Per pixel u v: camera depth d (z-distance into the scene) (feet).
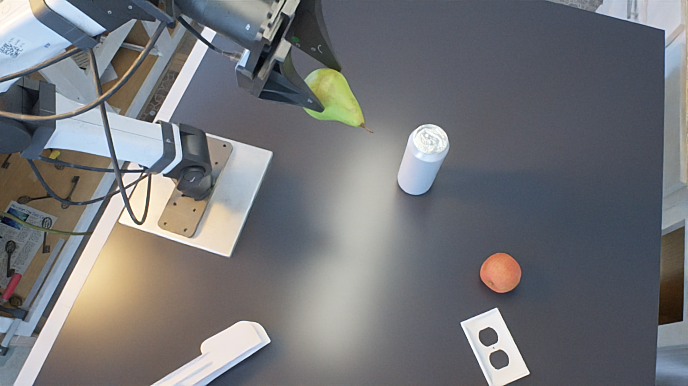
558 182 2.799
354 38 3.229
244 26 1.447
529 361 2.391
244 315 2.479
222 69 3.118
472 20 3.302
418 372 2.369
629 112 3.003
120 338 2.426
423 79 3.093
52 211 5.401
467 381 2.353
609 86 3.084
